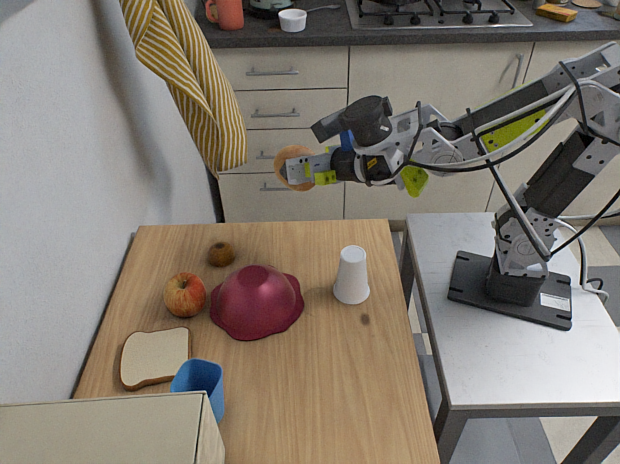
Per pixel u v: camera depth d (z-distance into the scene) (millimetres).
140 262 971
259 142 1737
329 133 702
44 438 530
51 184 733
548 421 1476
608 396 718
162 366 774
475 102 1658
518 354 775
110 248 942
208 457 560
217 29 1518
